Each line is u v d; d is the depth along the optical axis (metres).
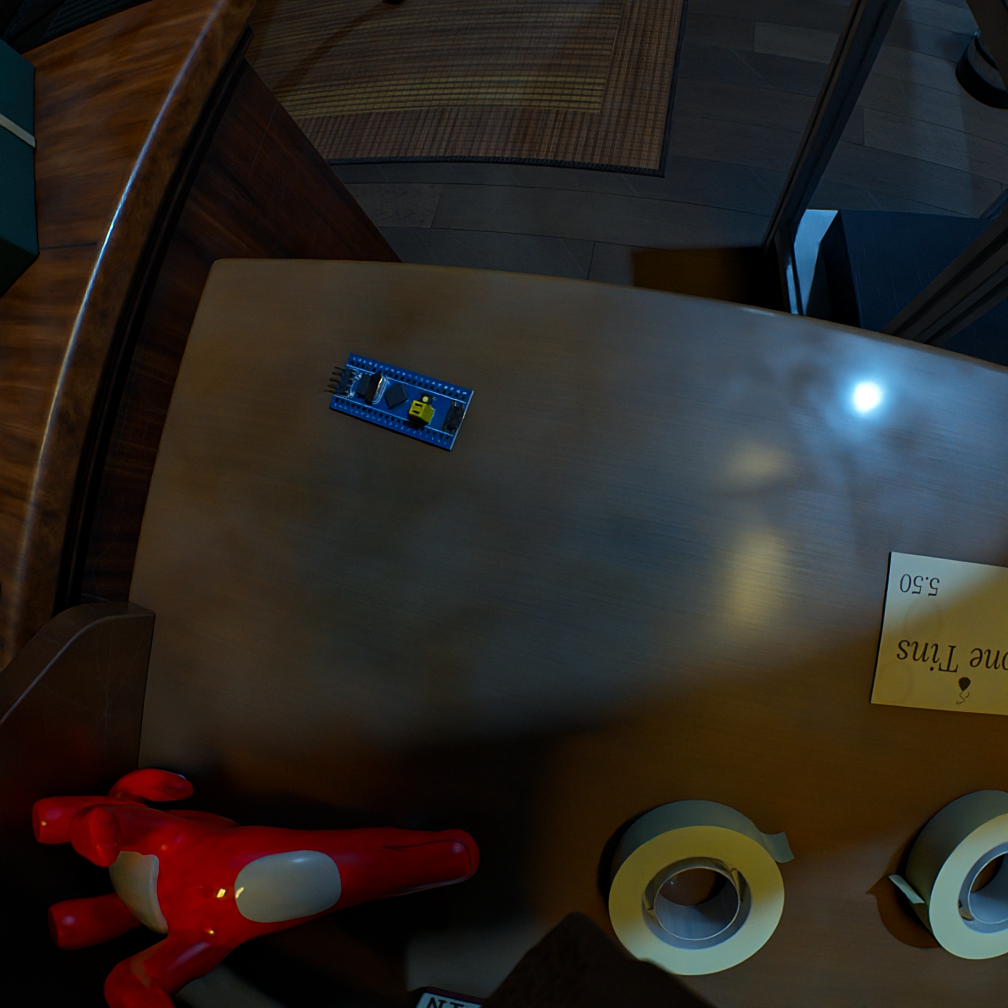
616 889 0.148
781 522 0.167
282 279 0.215
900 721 0.153
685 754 0.167
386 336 0.202
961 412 0.157
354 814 0.187
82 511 0.218
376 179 1.210
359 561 0.195
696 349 0.178
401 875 0.150
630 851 0.151
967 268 0.365
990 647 0.147
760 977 0.152
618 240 1.075
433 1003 0.164
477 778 0.179
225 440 0.213
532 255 1.109
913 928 0.143
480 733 0.181
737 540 0.170
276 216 0.307
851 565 0.162
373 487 0.197
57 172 0.208
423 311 0.199
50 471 0.193
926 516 0.157
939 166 0.943
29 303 0.199
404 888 0.151
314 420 0.204
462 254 1.142
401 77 1.229
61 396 0.192
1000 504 0.152
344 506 0.198
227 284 0.221
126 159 0.195
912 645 0.154
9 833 0.144
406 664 0.188
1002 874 0.136
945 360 0.160
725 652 0.167
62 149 0.210
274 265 0.217
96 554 0.235
